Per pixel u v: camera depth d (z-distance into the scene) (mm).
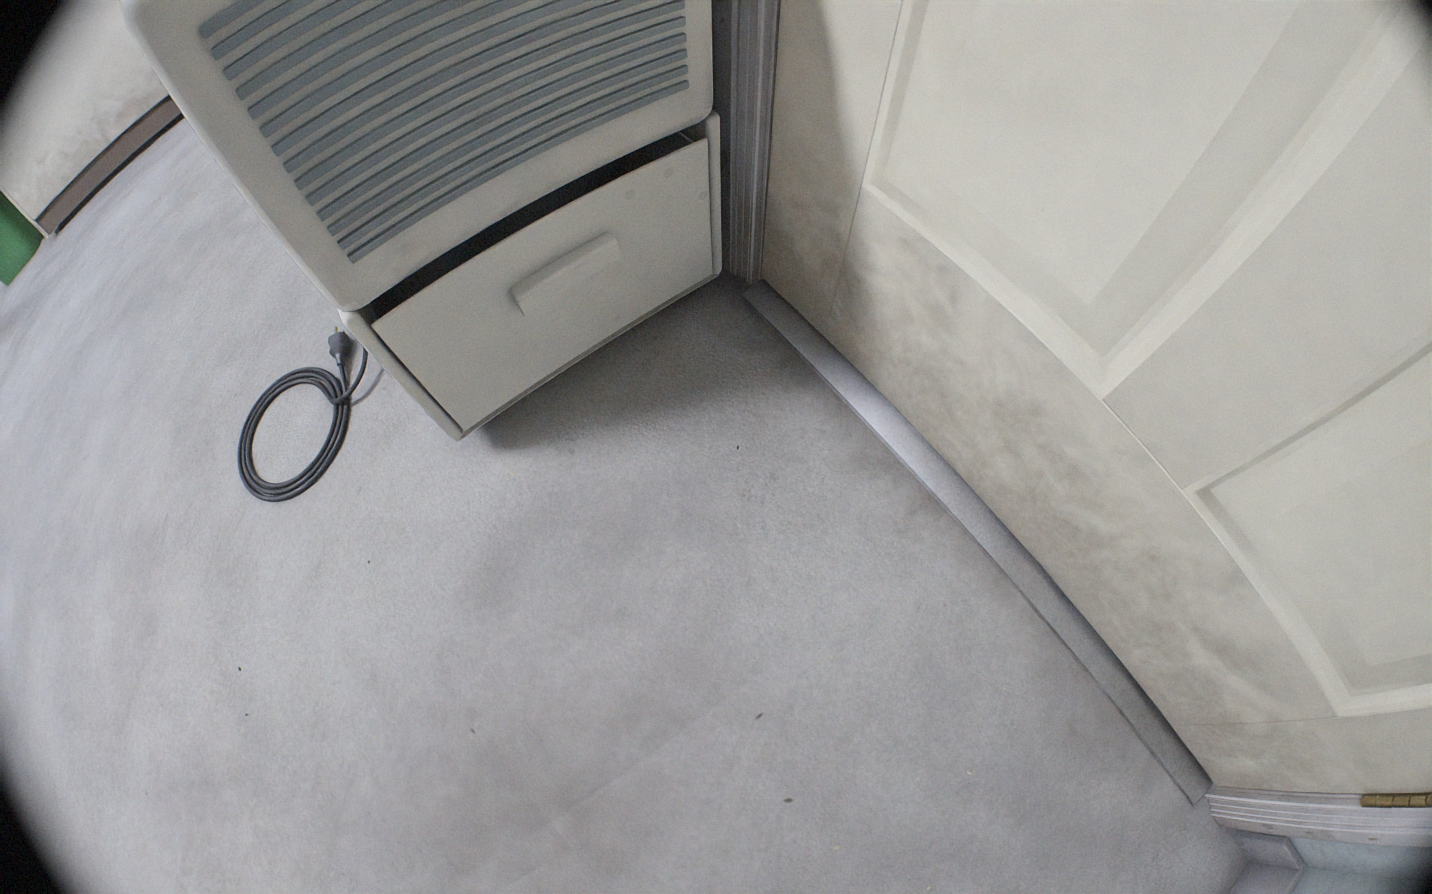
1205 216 215
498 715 469
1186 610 364
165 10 116
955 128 314
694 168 461
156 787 379
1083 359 347
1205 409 272
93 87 677
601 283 503
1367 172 123
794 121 431
